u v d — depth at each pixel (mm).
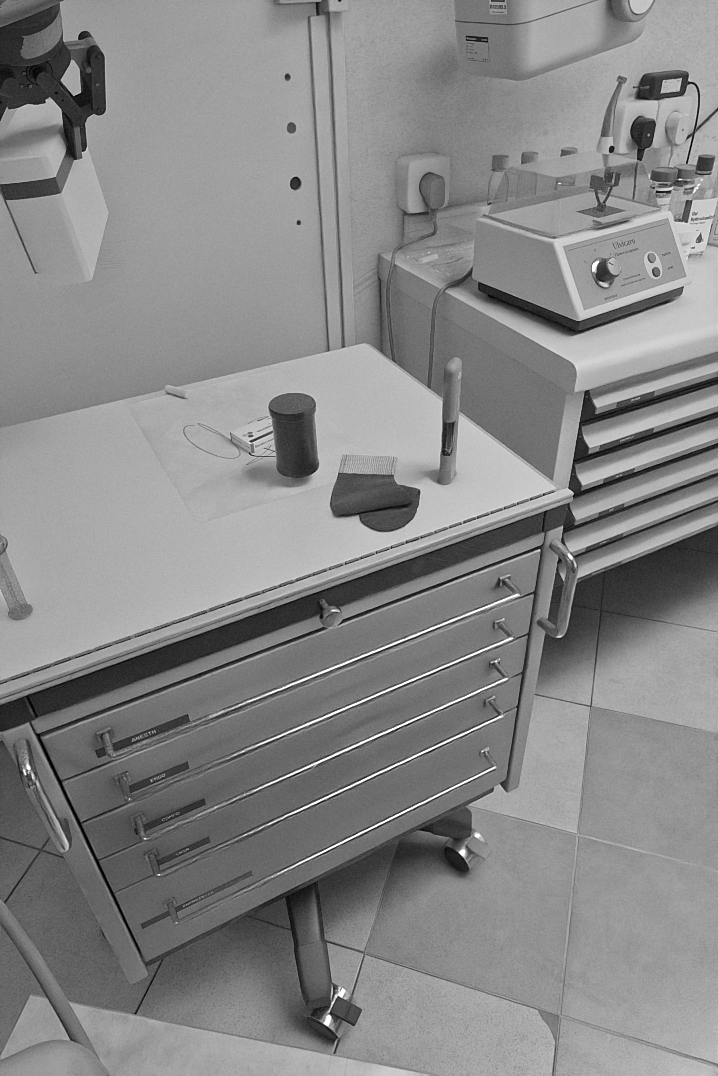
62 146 674
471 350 1135
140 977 905
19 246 1041
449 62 1179
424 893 1241
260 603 658
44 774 653
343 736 833
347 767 870
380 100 1161
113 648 618
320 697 777
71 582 685
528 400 1046
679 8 1315
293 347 1323
